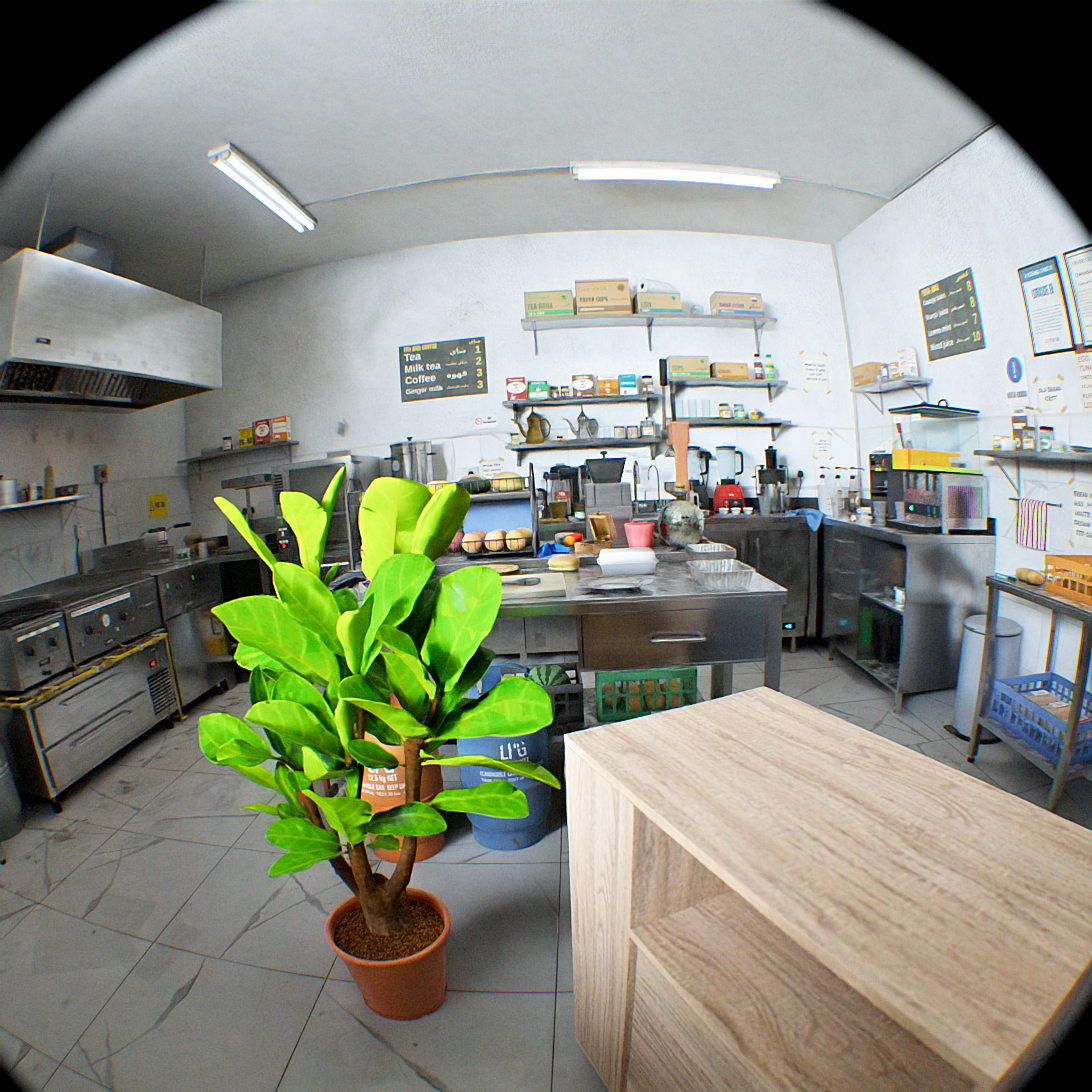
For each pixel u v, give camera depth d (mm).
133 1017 1116
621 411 4149
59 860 1782
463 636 1090
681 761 835
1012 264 1780
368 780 1881
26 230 1941
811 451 4099
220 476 4430
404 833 1196
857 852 561
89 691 2389
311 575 1147
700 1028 663
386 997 1226
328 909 1703
